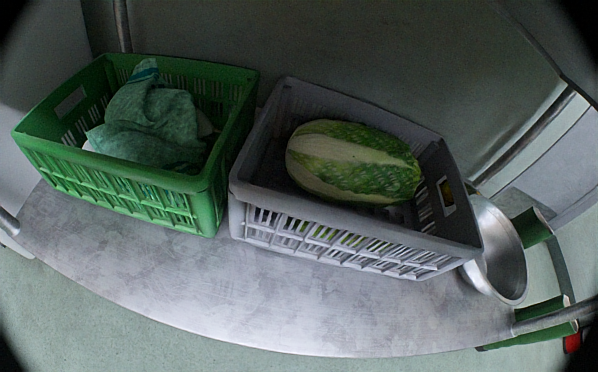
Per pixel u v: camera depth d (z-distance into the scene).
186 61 0.377
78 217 0.300
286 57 0.507
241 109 0.315
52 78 0.302
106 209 0.328
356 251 0.314
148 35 0.465
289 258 0.371
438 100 0.519
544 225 0.460
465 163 0.672
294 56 0.502
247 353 0.425
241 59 0.523
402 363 0.468
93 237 0.292
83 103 0.335
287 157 0.385
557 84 0.338
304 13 0.412
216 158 0.246
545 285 0.766
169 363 0.363
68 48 0.311
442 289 0.396
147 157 0.293
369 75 0.511
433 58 0.433
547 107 0.405
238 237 0.342
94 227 0.302
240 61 0.528
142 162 0.287
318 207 0.239
